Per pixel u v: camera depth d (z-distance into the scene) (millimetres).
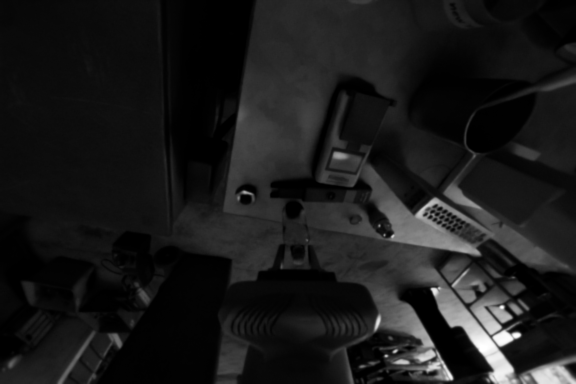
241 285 104
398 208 334
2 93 168
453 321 3403
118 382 882
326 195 277
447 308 2988
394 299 2571
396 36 192
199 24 224
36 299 1488
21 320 1450
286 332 94
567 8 160
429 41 197
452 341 2053
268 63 196
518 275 309
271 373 95
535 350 1274
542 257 503
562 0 160
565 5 159
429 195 163
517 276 310
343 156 231
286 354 100
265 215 314
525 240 441
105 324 1927
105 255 1564
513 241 438
